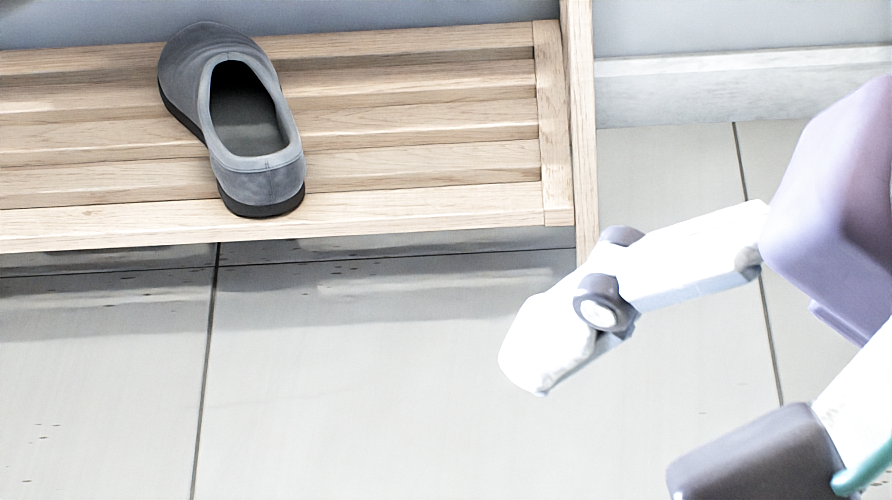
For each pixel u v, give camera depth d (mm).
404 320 2167
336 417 2072
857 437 383
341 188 2136
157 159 2165
